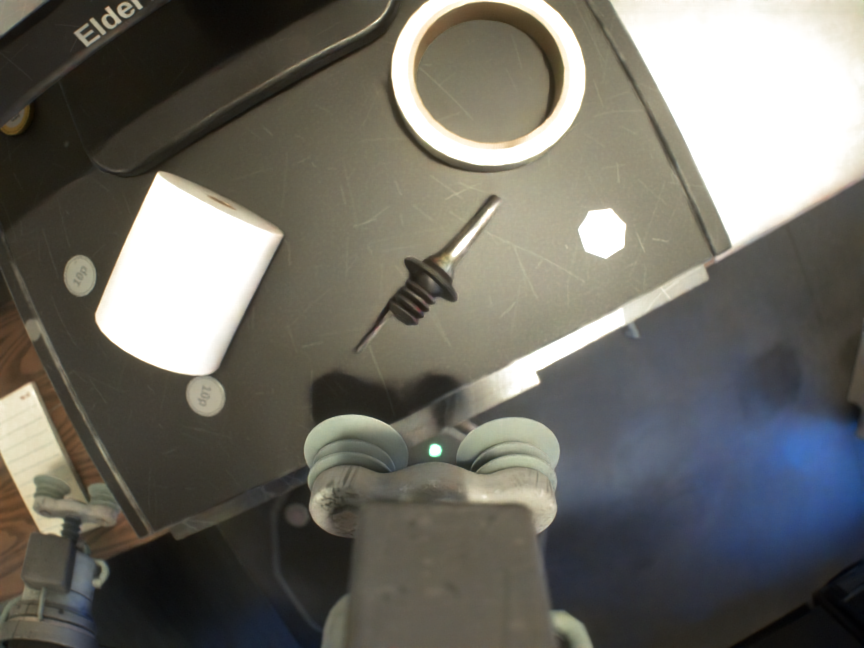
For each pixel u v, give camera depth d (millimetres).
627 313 320
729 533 1342
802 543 1346
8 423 428
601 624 1377
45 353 314
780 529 1340
